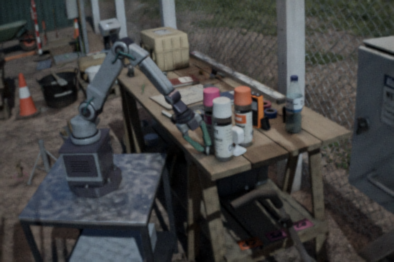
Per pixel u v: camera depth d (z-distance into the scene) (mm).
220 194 2174
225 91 2222
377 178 864
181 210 2618
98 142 1665
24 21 7135
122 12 5862
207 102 1585
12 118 4224
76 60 6103
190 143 1563
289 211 2025
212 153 1598
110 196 1699
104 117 4056
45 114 4248
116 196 1697
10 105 4603
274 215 2017
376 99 818
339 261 2075
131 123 2663
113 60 1488
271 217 1995
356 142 908
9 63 6500
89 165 1640
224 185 2144
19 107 4512
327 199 2482
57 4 8674
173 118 1598
